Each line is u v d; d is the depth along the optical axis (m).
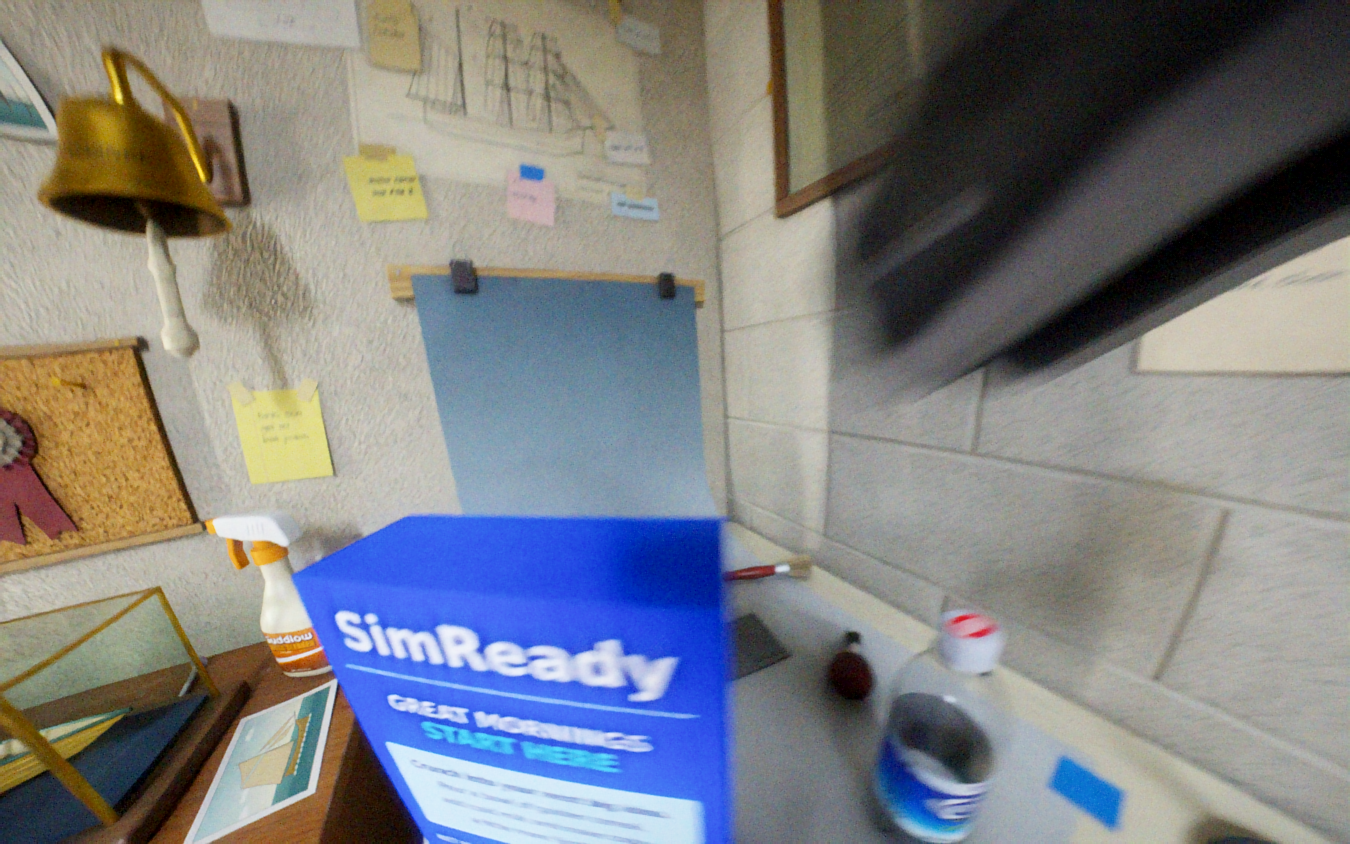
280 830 0.220
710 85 0.630
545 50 0.486
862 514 0.536
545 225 0.544
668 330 0.667
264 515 0.337
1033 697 0.330
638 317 0.630
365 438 0.474
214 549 0.400
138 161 0.216
